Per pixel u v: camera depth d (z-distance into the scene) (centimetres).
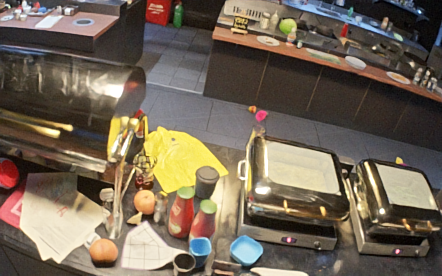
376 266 112.4
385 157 341.8
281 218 113.5
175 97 358.2
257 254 109.1
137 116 131.7
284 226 115.5
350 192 138.3
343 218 108.6
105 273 92.9
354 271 109.6
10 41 258.8
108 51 296.0
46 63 97.4
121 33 320.4
